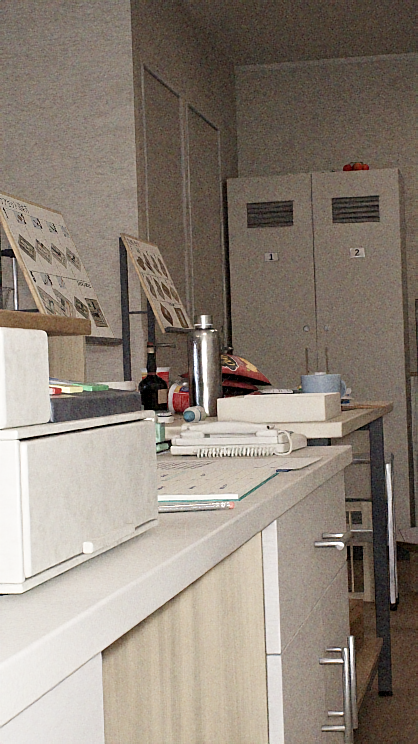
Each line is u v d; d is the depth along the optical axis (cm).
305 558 185.9
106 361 486.5
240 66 687.9
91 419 100.2
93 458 99.3
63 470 92.1
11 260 493.2
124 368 356.1
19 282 492.7
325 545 195.4
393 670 404.7
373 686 385.4
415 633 459.2
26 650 69.5
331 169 680.5
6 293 493.7
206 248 605.4
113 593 86.2
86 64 487.2
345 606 234.3
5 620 77.7
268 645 162.0
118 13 484.7
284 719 162.6
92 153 487.0
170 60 544.7
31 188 491.5
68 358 247.9
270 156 686.4
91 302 292.0
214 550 117.2
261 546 162.2
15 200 270.1
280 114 685.3
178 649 164.1
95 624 81.4
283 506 157.4
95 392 109.5
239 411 252.8
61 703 79.3
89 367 487.7
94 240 487.1
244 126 688.9
